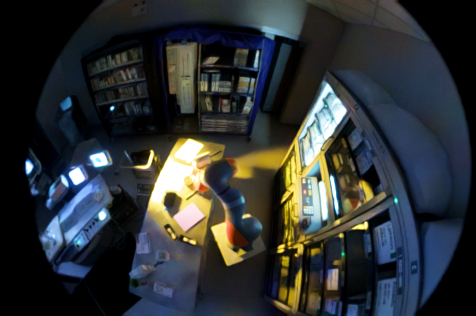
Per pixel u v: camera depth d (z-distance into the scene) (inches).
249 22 70.70
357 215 24.83
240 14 64.92
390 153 19.02
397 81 34.42
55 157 61.66
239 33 58.73
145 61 57.10
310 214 46.51
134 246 61.64
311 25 71.38
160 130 100.76
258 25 72.55
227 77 86.45
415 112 27.84
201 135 120.86
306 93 124.51
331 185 37.89
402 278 9.05
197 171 51.65
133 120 98.21
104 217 41.80
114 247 56.41
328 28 71.39
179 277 36.58
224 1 54.95
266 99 142.10
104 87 59.41
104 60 45.62
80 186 67.47
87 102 80.59
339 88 38.06
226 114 101.83
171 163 61.14
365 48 51.18
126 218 66.99
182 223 47.51
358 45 57.02
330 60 95.67
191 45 60.94
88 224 36.22
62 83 44.58
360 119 28.01
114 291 39.80
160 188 53.46
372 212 20.91
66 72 41.15
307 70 105.03
